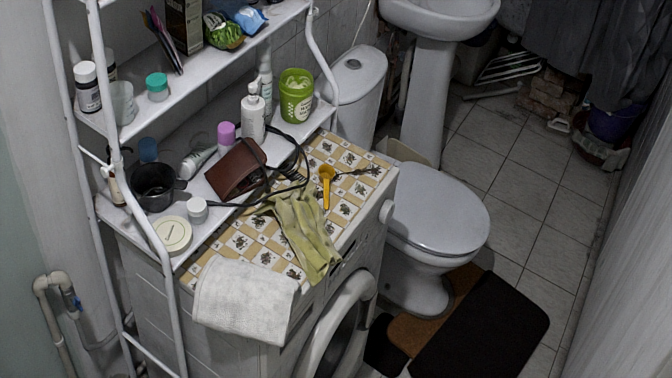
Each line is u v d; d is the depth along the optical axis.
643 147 2.507
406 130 2.788
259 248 1.336
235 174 1.353
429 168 2.258
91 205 1.269
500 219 2.726
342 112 1.959
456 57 3.379
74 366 1.499
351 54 2.071
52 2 1.049
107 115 1.029
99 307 1.514
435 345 2.211
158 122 1.465
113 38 1.225
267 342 1.147
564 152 3.125
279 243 1.352
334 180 1.513
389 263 2.278
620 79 2.688
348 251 1.432
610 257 2.208
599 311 1.919
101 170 1.080
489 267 2.519
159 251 1.165
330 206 1.448
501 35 3.727
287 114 1.554
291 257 1.327
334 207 1.447
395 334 2.232
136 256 1.327
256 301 1.148
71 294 1.291
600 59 2.860
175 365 1.522
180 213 1.316
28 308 1.274
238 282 1.164
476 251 2.053
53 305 1.348
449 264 2.024
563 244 2.652
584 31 2.792
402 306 2.321
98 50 0.951
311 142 1.607
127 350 1.598
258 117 1.444
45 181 1.196
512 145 3.121
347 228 1.405
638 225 1.843
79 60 1.163
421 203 2.112
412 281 2.263
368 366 2.138
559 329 2.321
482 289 2.416
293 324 1.276
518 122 3.269
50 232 1.261
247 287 1.159
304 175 1.515
